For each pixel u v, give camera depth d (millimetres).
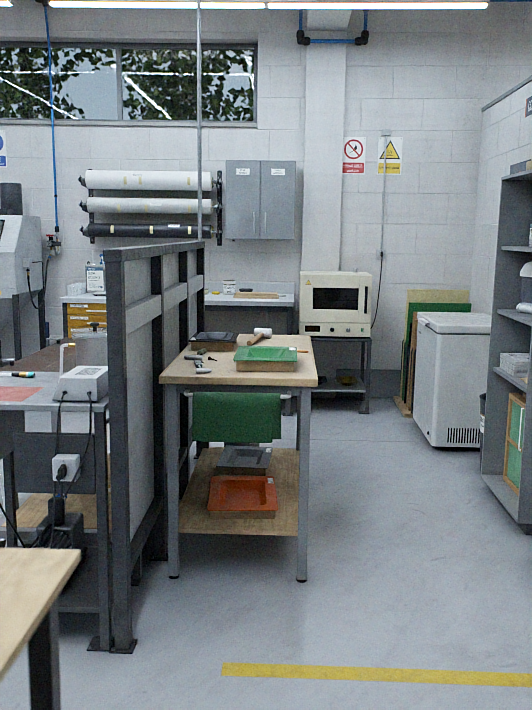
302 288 5377
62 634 2460
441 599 2727
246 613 2607
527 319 3322
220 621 2551
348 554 3094
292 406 5707
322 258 5814
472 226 5788
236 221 5562
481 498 3775
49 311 6031
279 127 5705
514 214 3682
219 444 4662
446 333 4439
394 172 5731
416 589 2800
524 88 4617
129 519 2329
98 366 2424
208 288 5783
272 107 5680
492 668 2303
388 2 4696
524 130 4594
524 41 5532
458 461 4383
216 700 2126
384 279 5889
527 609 2667
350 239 5840
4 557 1191
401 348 5983
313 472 4142
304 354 3206
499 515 3551
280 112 5684
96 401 2277
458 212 5773
